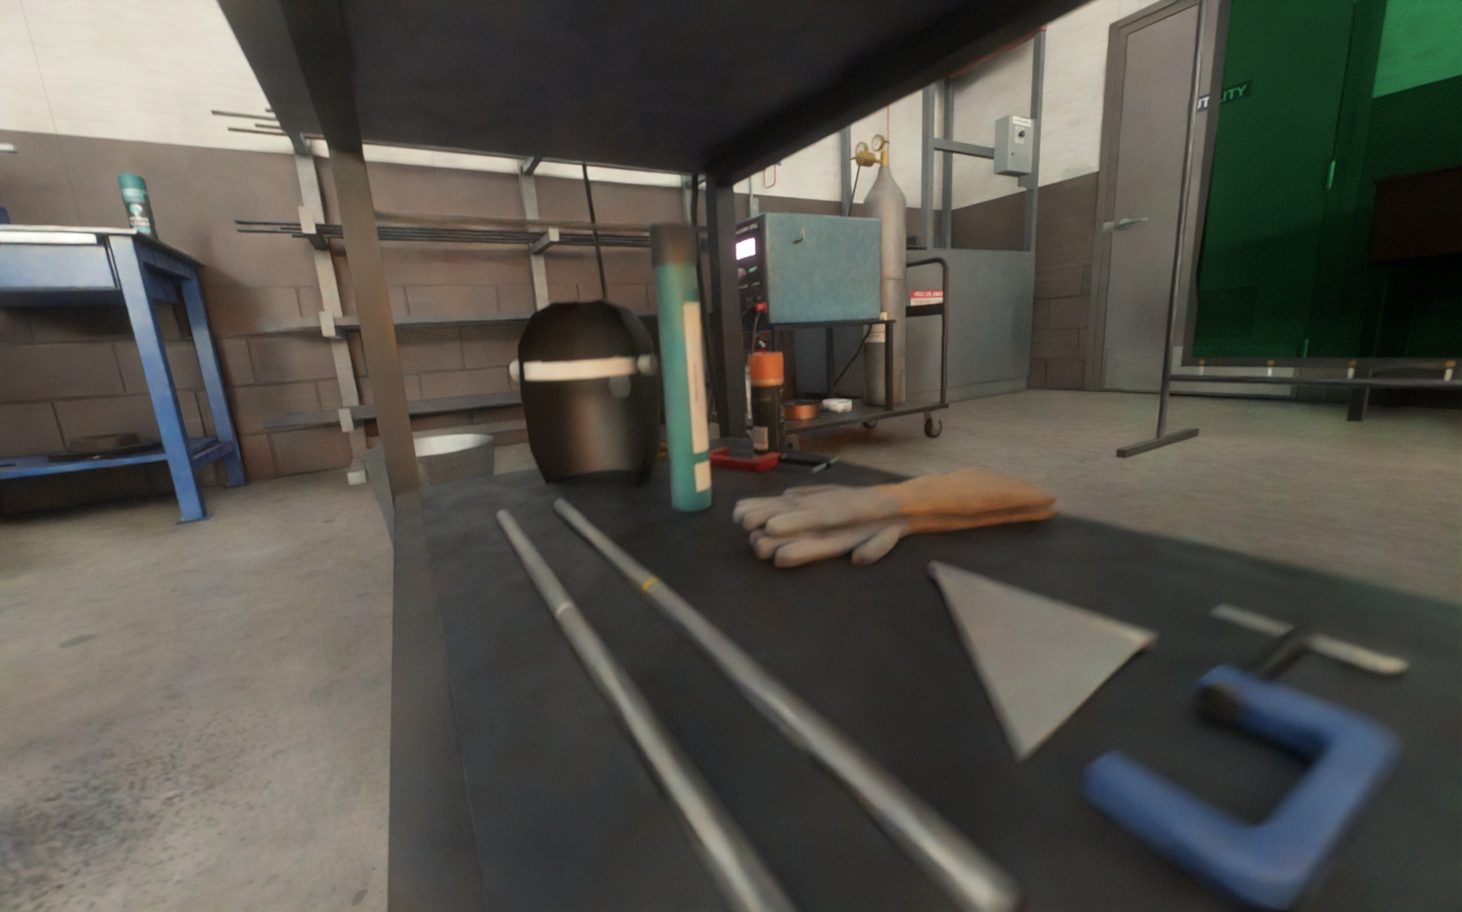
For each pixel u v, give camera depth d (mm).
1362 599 445
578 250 2959
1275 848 227
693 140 1105
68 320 2070
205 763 702
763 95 917
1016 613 442
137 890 535
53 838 601
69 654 999
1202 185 1830
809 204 3654
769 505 651
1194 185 3010
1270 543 1156
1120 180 3302
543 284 2832
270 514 1853
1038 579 513
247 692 849
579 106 916
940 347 3348
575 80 826
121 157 2080
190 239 2205
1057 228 3645
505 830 280
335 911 503
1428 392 2425
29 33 1931
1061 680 359
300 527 1685
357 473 2222
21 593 1298
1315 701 335
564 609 472
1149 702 343
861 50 788
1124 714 334
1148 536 596
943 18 713
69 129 2006
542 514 808
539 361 995
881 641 428
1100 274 3466
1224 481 1585
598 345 1043
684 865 255
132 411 2191
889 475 905
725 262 1280
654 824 278
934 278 3238
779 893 223
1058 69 3499
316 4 534
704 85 867
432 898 257
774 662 409
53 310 2048
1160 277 3204
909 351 3221
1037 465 1880
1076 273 3584
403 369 2632
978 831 263
